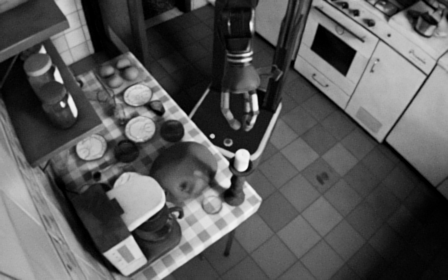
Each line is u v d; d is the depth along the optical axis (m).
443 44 1.590
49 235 0.503
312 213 1.963
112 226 0.771
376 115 2.121
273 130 2.192
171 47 2.732
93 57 2.631
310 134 2.297
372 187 2.080
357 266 1.779
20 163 0.604
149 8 3.047
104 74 1.446
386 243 1.861
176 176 1.120
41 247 0.408
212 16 3.007
